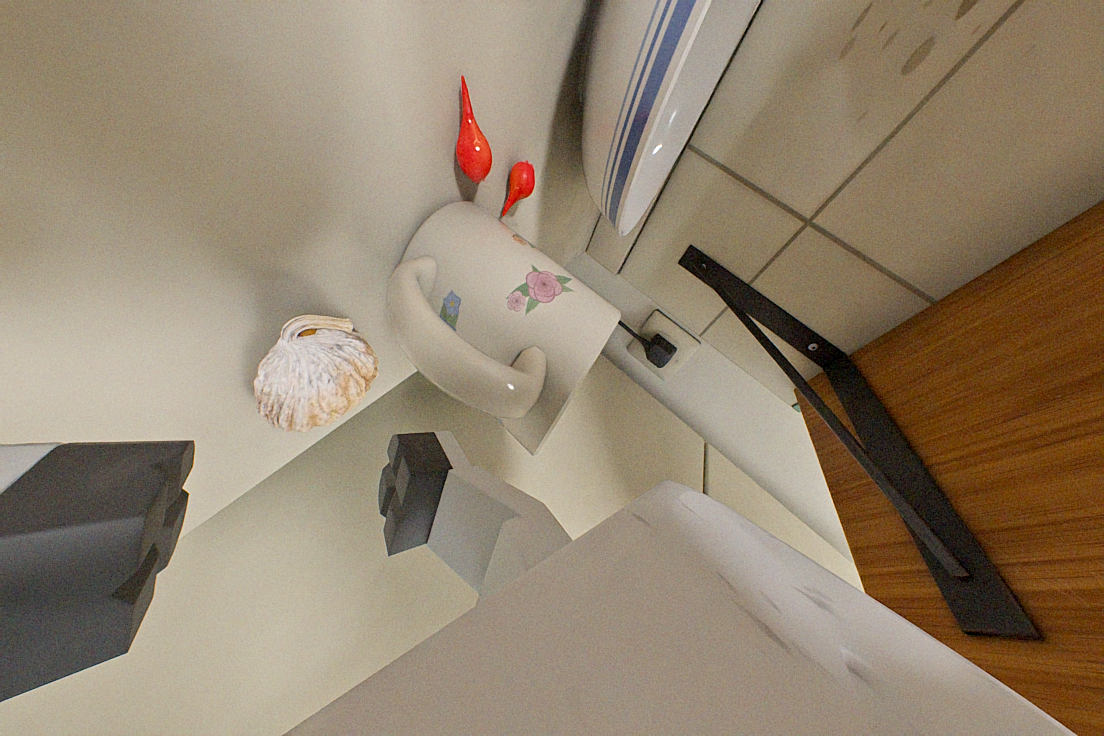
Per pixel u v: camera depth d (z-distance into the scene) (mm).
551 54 119
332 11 57
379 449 209
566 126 161
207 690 123
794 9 197
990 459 152
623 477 280
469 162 98
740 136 243
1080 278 159
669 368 394
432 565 180
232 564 148
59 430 55
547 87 128
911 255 222
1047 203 180
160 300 57
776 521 328
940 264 216
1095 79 154
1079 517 119
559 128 155
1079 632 107
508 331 93
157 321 59
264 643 136
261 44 51
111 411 60
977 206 194
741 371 347
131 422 64
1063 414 138
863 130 206
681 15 84
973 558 136
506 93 109
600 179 139
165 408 68
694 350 360
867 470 170
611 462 286
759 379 335
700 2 80
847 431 181
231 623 136
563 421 294
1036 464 137
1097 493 119
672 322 360
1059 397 142
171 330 61
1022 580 123
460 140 95
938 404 186
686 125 198
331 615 150
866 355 256
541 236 215
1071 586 113
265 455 100
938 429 179
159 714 116
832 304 263
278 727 124
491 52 94
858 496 199
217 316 67
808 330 282
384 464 204
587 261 393
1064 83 159
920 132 193
